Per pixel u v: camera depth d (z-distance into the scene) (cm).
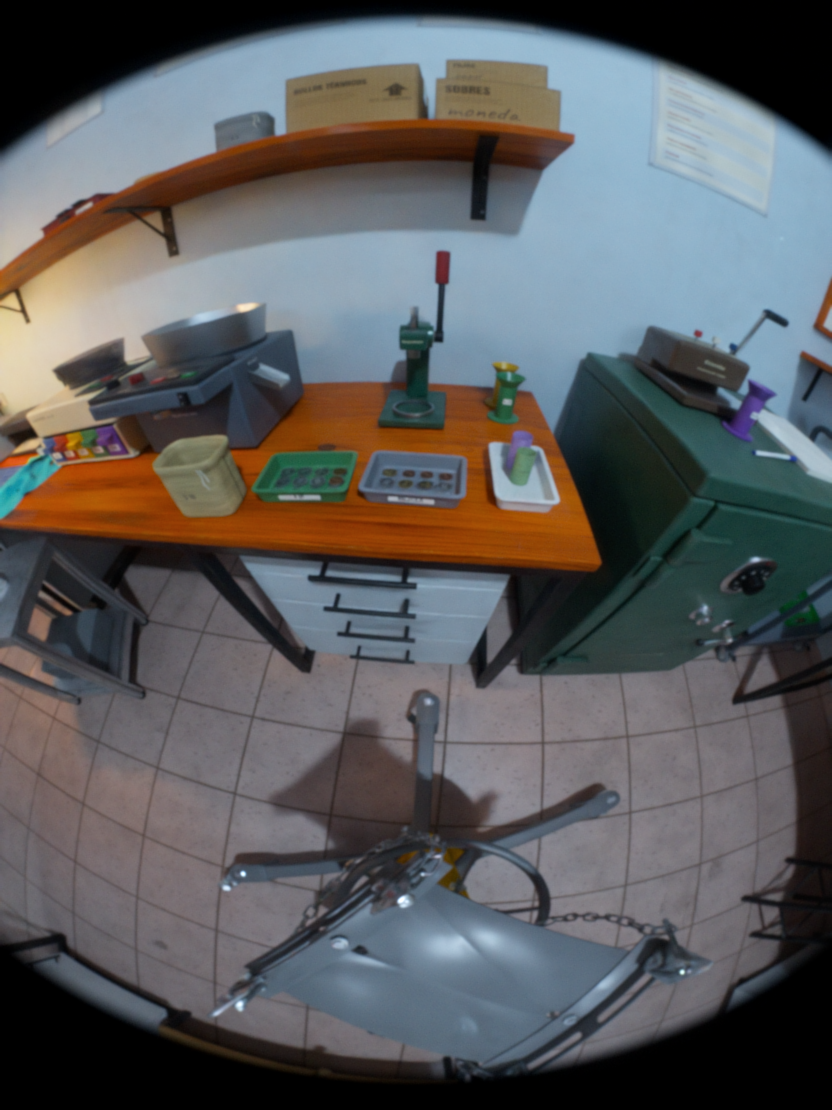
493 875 61.6
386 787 82.2
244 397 49.0
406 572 54.3
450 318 64.2
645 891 49.1
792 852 39.2
